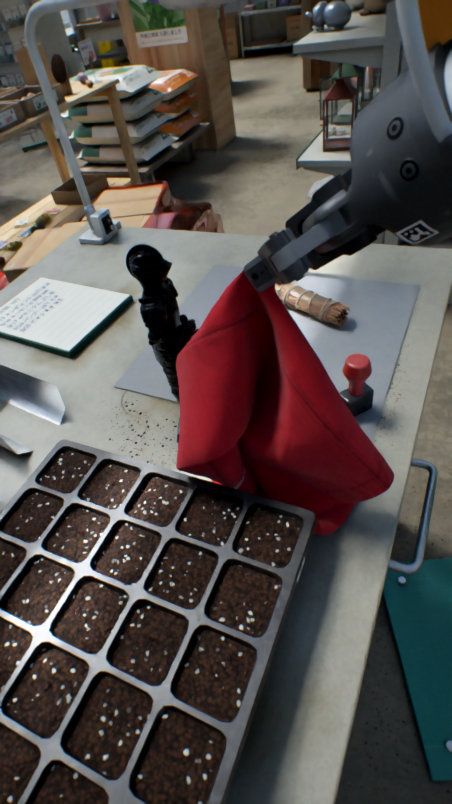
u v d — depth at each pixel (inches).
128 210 60.93
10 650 13.92
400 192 7.94
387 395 21.34
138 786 11.25
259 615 13.64
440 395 62.21
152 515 16.57
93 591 14.89
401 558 47.62
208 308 28.38
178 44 129.63
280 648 14.53
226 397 14.32
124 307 29.77
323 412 13.67
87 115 116.05
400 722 38.16
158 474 17.65
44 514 17.24
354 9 71.67
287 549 14.93
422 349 23.16
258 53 251.45
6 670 13.58
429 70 6.45
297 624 14.96
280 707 13.44
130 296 30.05
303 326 25.75
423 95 6.64
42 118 85.79
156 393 23.64
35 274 35.20
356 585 15.57
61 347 26.99
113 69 114.64
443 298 25.80
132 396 23.82
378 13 67.28
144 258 15.47
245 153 141.22
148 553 15.53
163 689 12.45
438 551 47.58
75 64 266.07
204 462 15.00
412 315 25.15
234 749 11.32
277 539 15.20
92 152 123.55
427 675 39.72
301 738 12.86
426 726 37.30
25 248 58.27
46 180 151.37
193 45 128.22
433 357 22.66
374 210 8.43
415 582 45.23
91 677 12.92
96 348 27.25
